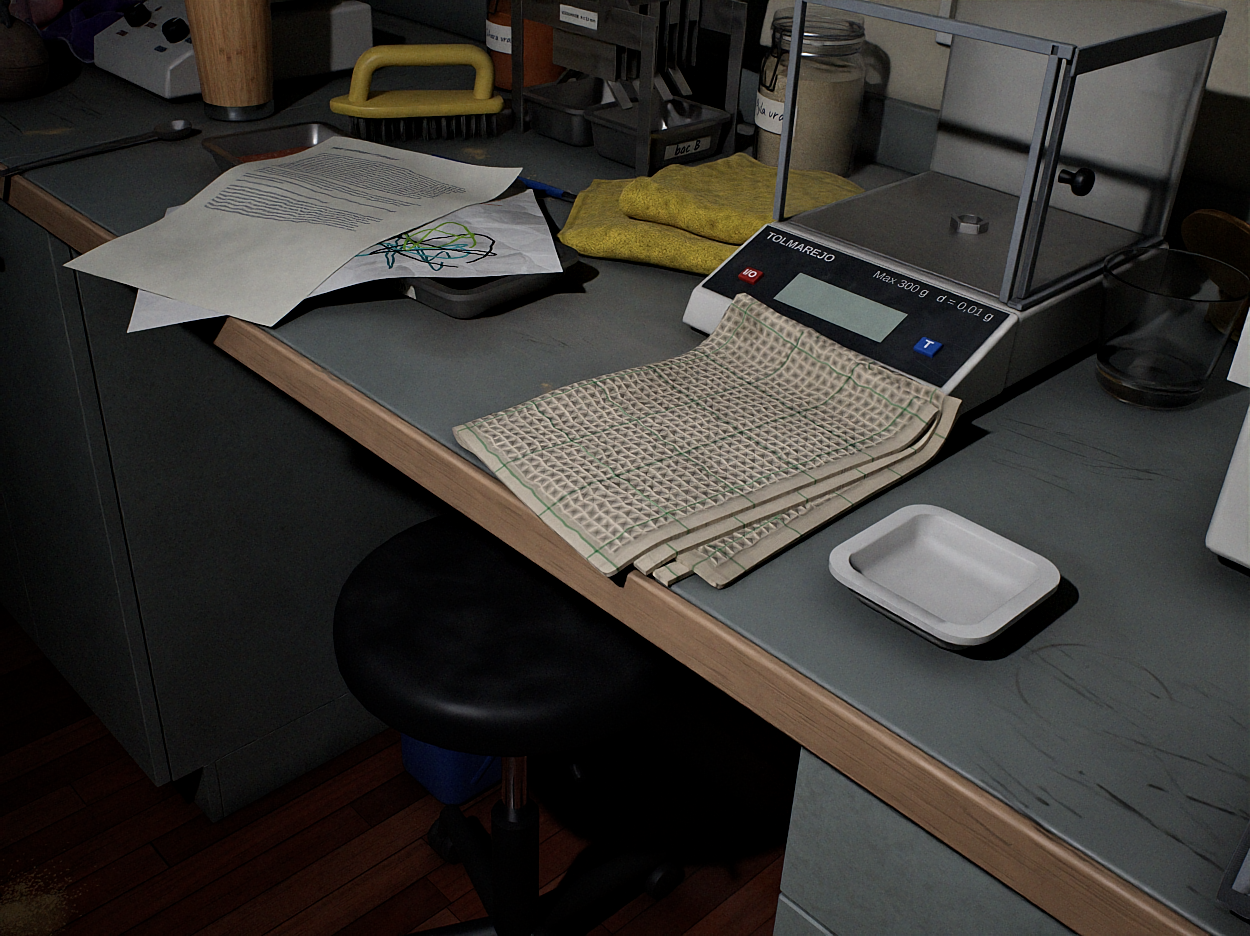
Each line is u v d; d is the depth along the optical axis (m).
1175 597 0.618
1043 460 0.729
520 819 1.296
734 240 0.939
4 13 1.244
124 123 1.224
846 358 0.756
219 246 0.943
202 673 1.531
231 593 1.514
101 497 1.343
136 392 1.322
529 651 1.094
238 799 1.657
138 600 1.427
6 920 1.501
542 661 1.083
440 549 1.221
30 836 1.613
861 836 0.621
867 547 0.612
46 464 1.446
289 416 1.470
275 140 1.144
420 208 0.973
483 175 1.050
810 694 0.549
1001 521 0.671
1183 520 0.679
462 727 1.036
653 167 1.151
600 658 1.090
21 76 1.254
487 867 1.471
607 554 0.619
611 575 0.612
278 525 1.523
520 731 1.035
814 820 0.644
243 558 1.505
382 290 0.902
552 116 1.213
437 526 1.254
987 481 0.706
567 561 0.653
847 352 0.759
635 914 1.545
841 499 0.672
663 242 0.937
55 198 1.038
